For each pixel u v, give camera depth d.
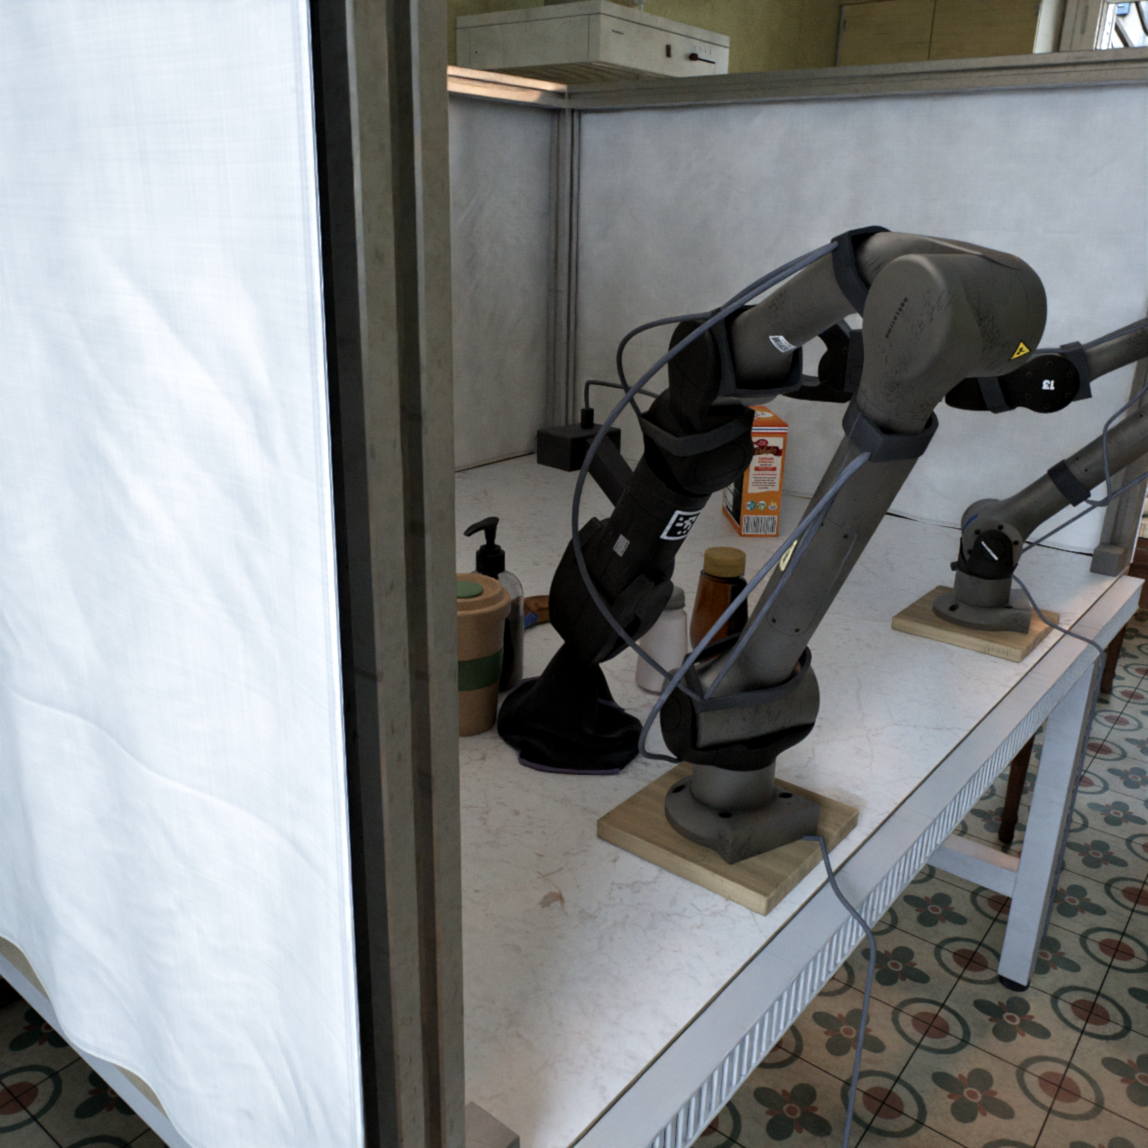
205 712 0.432
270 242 0.325
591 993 0.663
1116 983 1.784
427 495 0.361
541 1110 0.576
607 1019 0.642
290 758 0.397
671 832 0.808
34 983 0.699
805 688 0.786
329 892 0.391
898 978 1.782
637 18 2.501
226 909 0.467
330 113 0.307
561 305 2.031
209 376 0.370
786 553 0.684
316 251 0.303
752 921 0.735
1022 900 1.708
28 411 0.461
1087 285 1.482
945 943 1.872
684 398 0.752
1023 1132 1.487
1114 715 2.759
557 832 0.834
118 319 0.389
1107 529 1.500
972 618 1.227
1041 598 1.381
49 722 0.526
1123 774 2.463
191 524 0.401
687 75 2.715
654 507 0.820
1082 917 1.952
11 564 0.501
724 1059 0.621
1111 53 1.352
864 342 0.568
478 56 2.635
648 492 0.817
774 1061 1.601
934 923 1.924
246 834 0.441
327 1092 0.436
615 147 1.923
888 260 0.588
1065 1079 1.581
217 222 0.345
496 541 1.558
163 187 0.356
